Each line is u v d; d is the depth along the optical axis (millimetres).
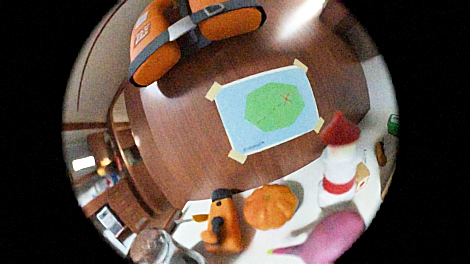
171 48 121
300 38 147
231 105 191
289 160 195
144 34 101
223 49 175
